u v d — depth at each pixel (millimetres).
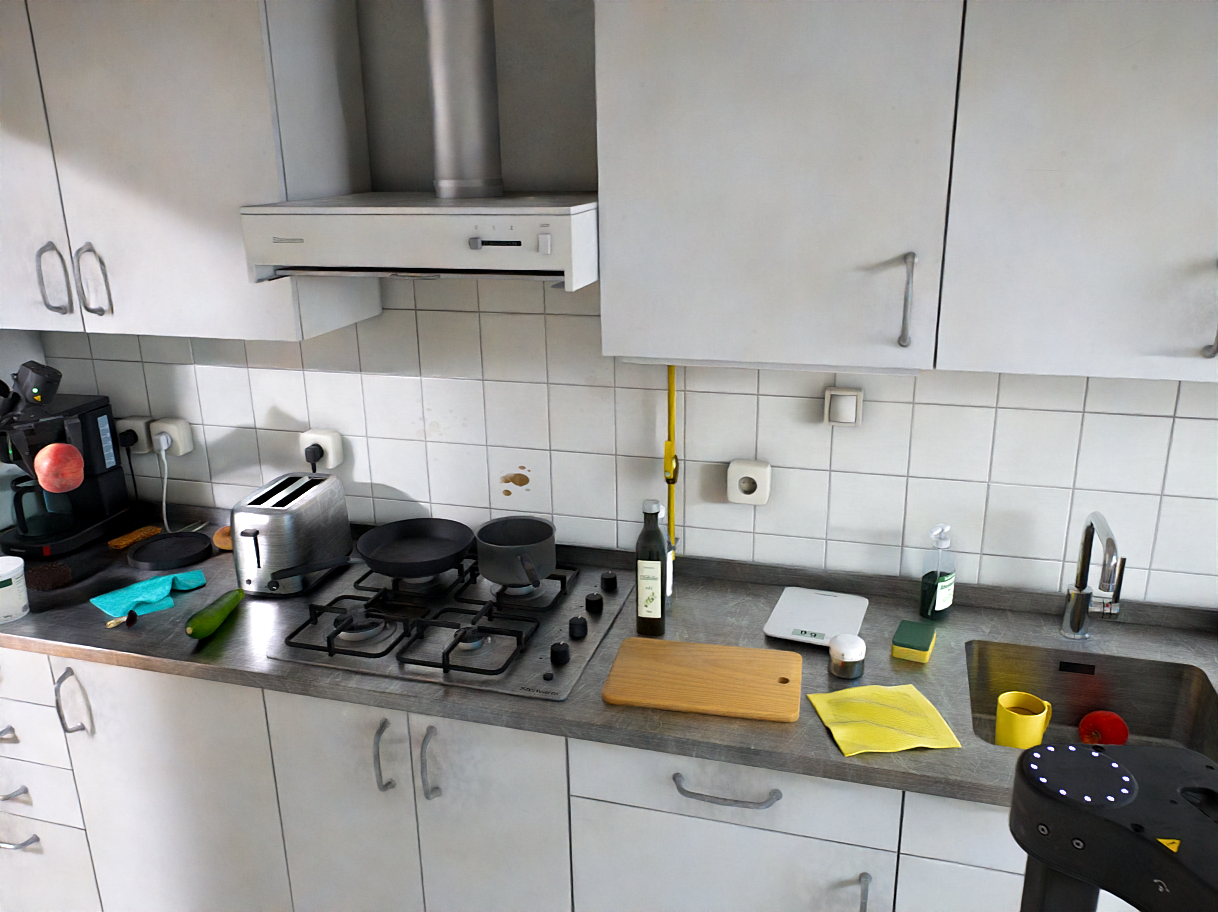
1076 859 619
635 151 1589
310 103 1863
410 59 1999
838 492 2001
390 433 2265
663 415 2060
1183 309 1430
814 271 1564
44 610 2042
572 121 1942
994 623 1909
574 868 1756
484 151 1789
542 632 1896
